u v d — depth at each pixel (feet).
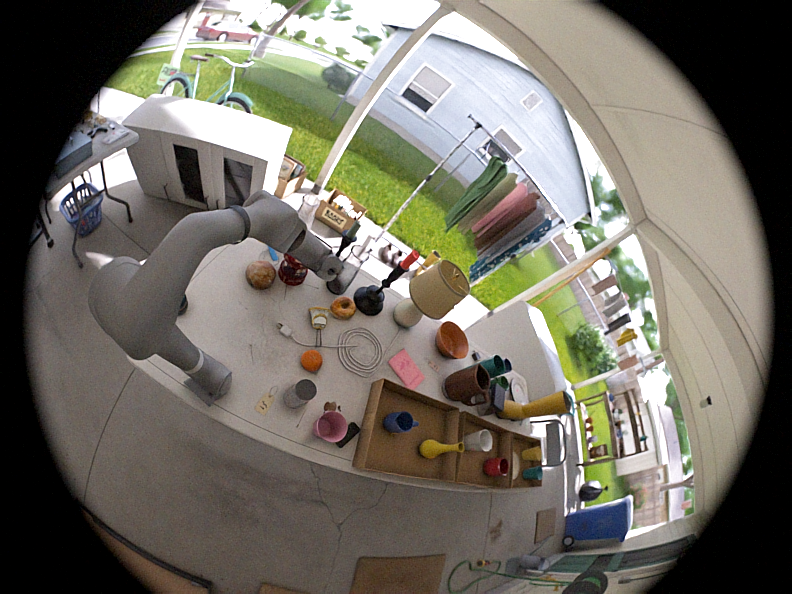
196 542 1.560
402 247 8.617
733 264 1.235
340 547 2.845
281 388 1.831
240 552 1.898
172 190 3.411
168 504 1.652
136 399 2.103
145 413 2.127
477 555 4.009
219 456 2.648
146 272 0.347
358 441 1.978
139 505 1.268
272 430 1.610
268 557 2.099
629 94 1.578
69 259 1.496
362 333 2.656
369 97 4.537
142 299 0.335
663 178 2.525
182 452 2.280
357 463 1.780
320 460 1.710
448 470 2.222
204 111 2.349
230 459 2.736
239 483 2.612
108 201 2.390
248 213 0.710
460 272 2.665
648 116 1.576
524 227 5.524
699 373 4.241
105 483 0.985
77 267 1.676
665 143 1.681
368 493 3.762
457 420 2.559
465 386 2.664
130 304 0.312
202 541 1.638
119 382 1.972
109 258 2.341
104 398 1.650
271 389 1.772
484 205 5.415
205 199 3.763
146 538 0.980
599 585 1.406
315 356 2.006
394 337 2.922
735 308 1.441
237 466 2.746
